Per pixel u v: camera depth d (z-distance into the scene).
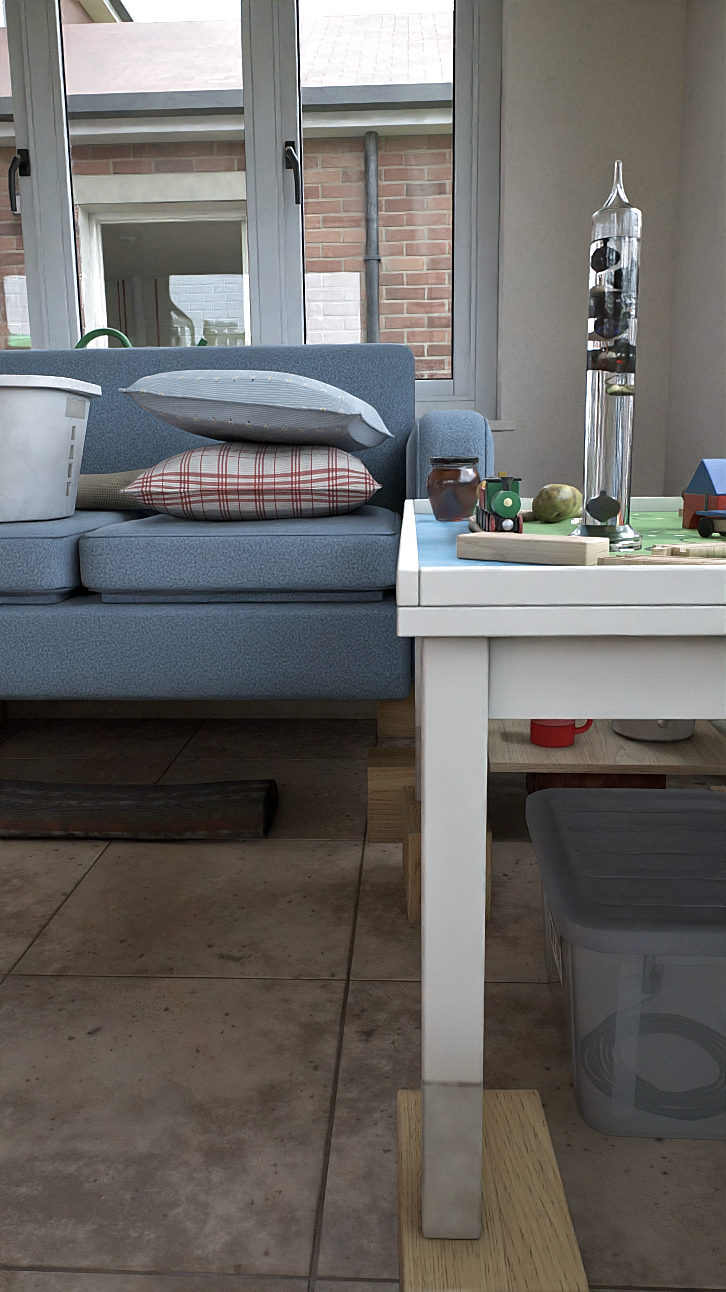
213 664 1.568
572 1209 0.843
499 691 0.577
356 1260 0.792
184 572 1.536
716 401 1.906
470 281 2.357
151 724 2.407
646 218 2.189
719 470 1.028
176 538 1.529
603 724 1.833
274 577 1.531
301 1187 0.873
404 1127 0.749
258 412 1.518
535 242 2.211
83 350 2.146
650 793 1.200
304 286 2.398
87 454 2.171
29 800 1.714
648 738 1.706
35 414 1.573
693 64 2.054
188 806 1.673
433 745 0.574
